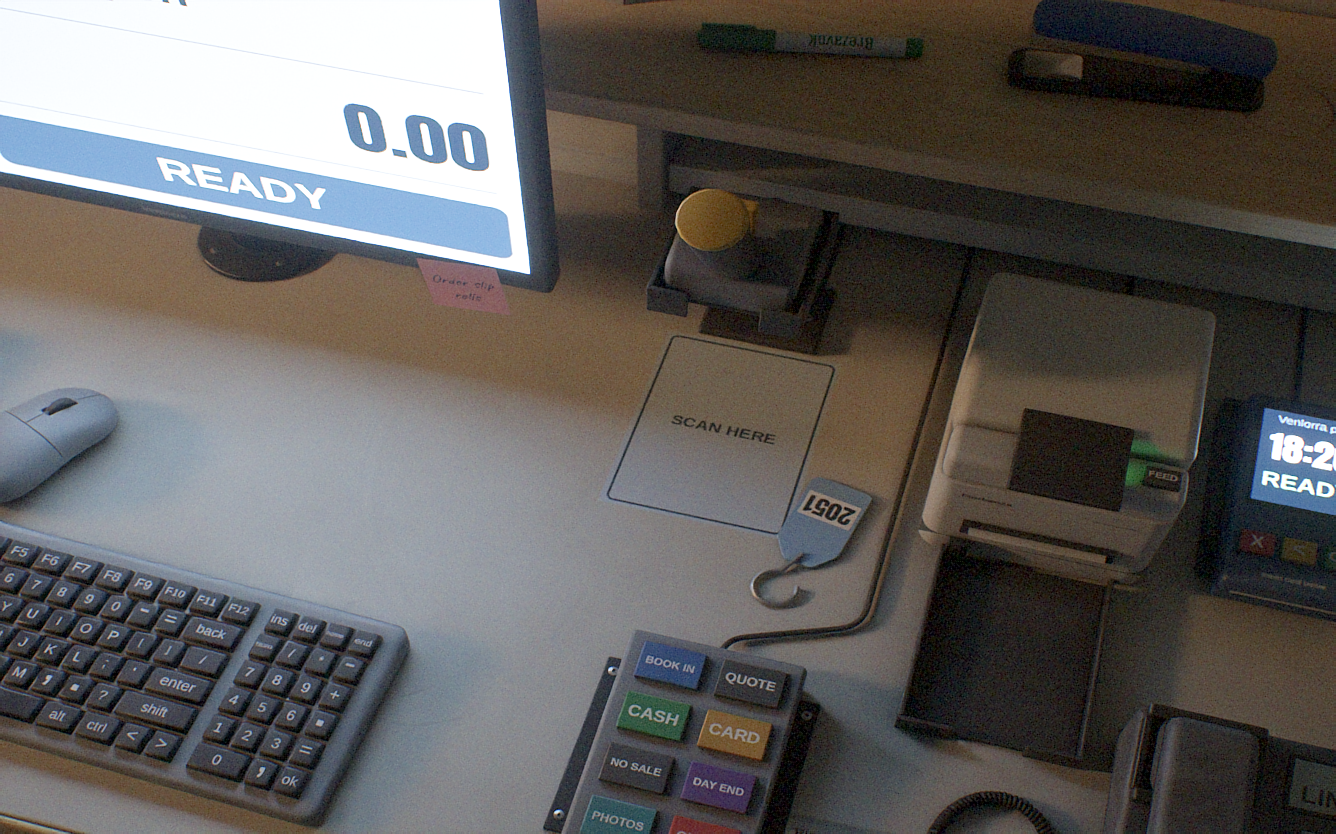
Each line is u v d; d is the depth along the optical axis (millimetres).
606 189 1176
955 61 996
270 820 877
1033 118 965
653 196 1147
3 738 899
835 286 1118
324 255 1134
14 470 979
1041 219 1095
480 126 840
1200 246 1080
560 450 1030
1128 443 883
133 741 884
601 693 921
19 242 1140
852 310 1104
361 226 950
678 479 1016
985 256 1136
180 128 911
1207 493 1000
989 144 951
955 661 934
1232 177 935
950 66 994
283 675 906
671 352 1080
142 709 895
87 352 1079
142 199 986
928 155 948
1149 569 977
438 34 787
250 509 1001
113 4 831
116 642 919
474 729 910
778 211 888
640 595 964
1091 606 957
